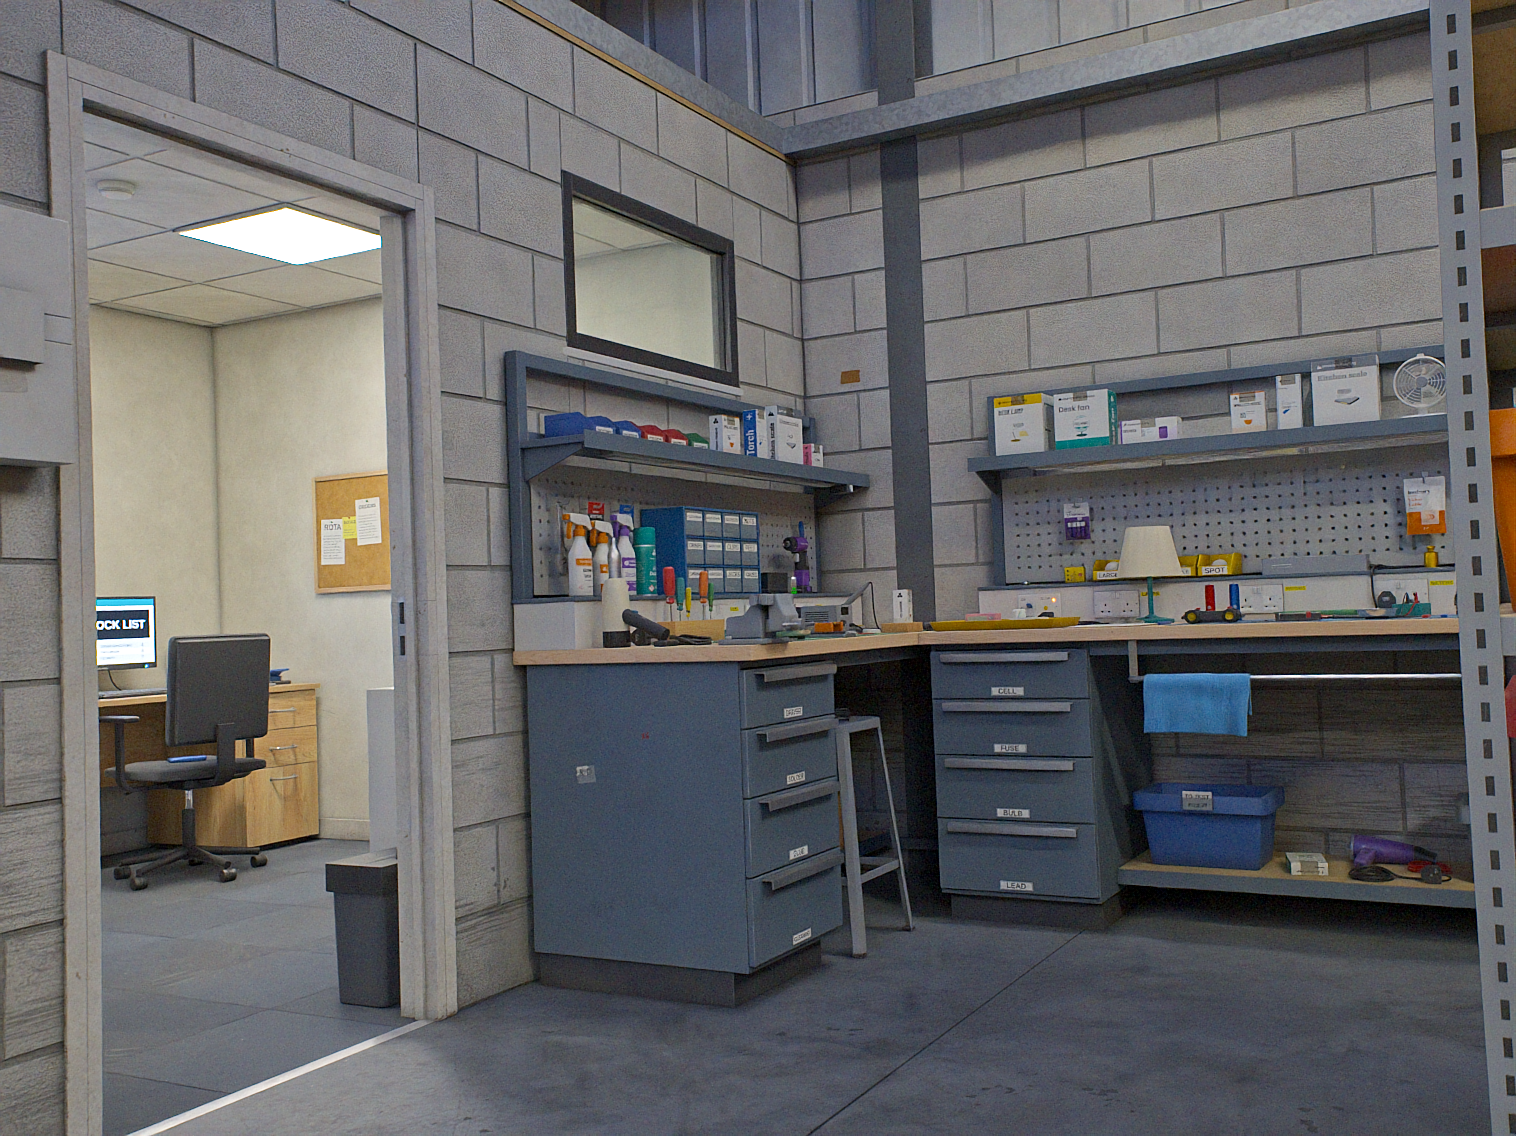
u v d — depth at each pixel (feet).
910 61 17.160
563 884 12.321
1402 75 14.513
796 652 12.018
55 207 8.887
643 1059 10.276
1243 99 15.262
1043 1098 9.183
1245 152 15.240
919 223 17.079
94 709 8.935
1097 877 13.547
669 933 11.780
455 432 12.047
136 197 16.173
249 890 17.649
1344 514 14.708
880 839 16.673
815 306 17.748
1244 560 15.025
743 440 16.397
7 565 8.534
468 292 12.289
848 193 17.554
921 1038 10.527
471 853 11.966
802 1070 9.896
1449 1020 10.604
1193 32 15.203
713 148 16.122
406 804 11.674
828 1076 9.750
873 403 17.339
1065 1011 11.095
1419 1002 11.079
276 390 22.408
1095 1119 8.789
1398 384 13.968
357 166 11.156
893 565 17.181
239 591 22.761
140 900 17.315
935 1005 11.377
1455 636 12.146
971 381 16.733
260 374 22.587
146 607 20.857
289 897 17.070
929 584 16.947
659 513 14.026
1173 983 11.802
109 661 20.327
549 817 12.406
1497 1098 4.818
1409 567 14.410
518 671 12.625
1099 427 15.182
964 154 16.802
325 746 21.791
